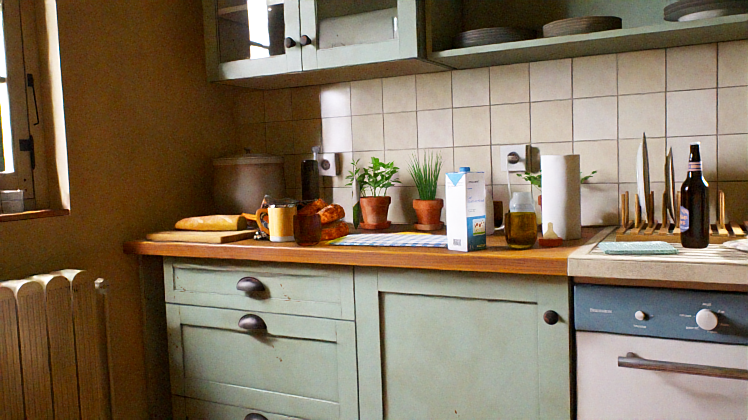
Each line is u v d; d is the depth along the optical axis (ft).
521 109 6.657
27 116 6.245
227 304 6.301
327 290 5.765
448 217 5.200
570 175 5.489
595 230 6.129
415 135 7.245
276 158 7.444
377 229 6.953
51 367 5.618
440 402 5.328
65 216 6.256
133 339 6.998
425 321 5.331
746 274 4.058
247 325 6.090
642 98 6.108
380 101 7.418
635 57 6.106
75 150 6.354
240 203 7.270
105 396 6.673
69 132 6.294
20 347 5.373
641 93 6.121
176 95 7.562
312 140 7.898
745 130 5.731
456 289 5.150
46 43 6.267
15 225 5.804
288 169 8.105
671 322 4.426
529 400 4.968
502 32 5.909
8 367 5.265
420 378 5.397
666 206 5.664
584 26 5.531
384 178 6.893
